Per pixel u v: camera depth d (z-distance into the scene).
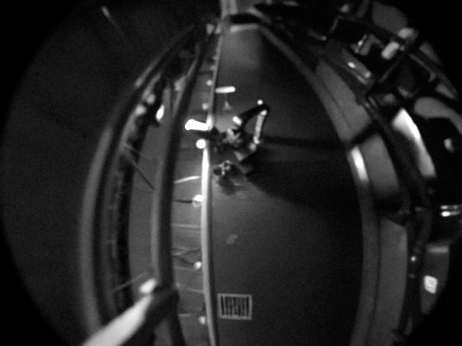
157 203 0.283
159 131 2.499
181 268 1.596
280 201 0.936
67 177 0.107
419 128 0.248
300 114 1.167
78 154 0.128
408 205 0.246
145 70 0.208
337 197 0.873
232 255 0.856
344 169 0.932
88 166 0.116
